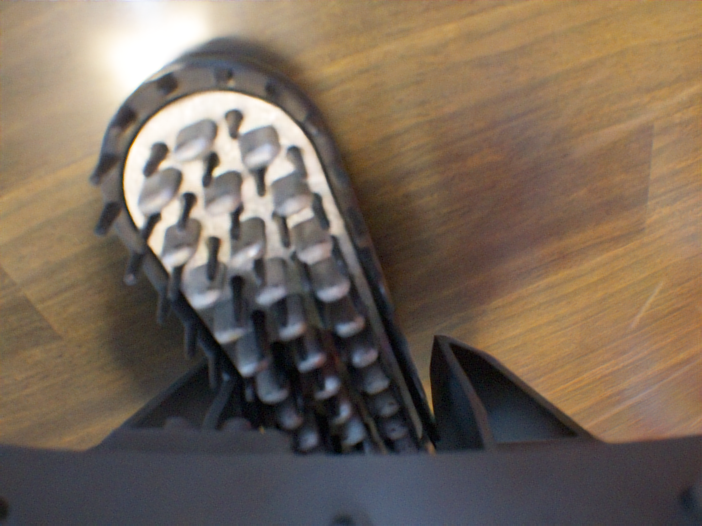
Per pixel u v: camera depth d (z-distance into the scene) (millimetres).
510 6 96
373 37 93
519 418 99
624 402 202
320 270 81
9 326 105
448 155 112
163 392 94
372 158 108
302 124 69
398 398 93
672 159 132
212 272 66
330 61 94
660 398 211
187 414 100
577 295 152
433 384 117
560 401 185
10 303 102
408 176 112
